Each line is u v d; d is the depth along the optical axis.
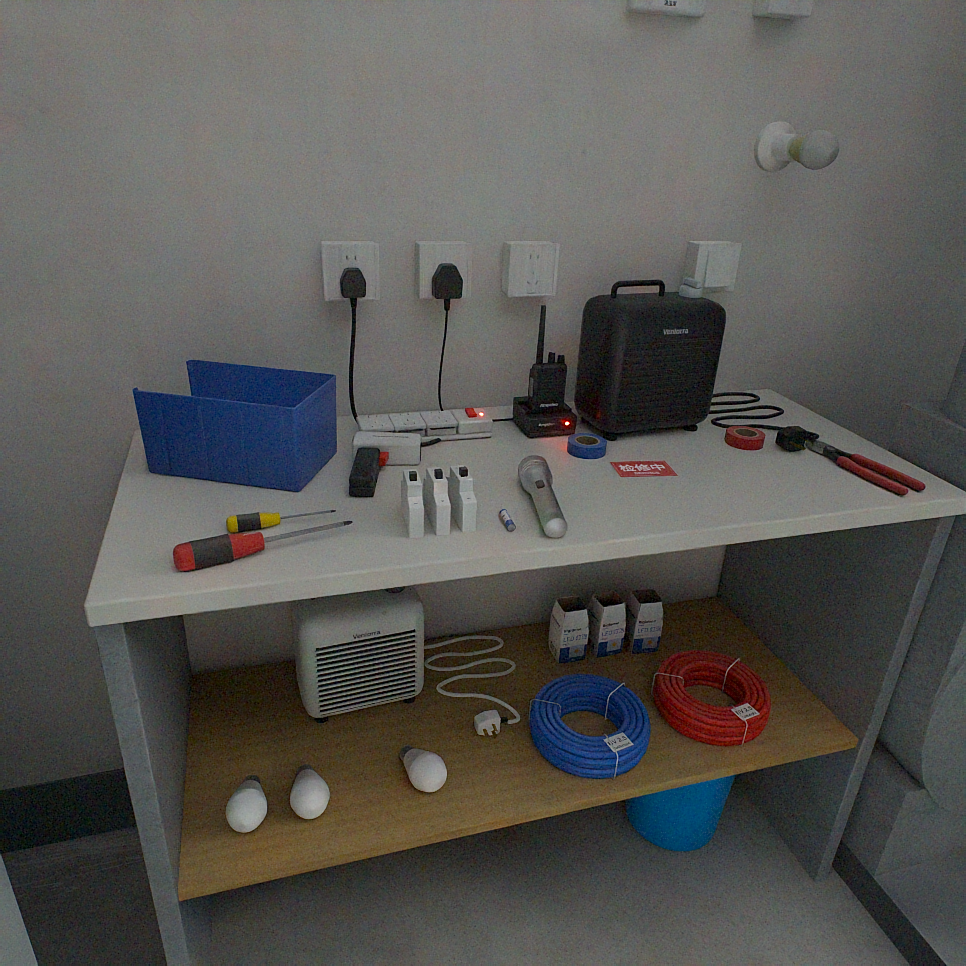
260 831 1.129
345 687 1.298
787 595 1.505
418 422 1.205
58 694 1.379
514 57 1.144
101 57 0.999
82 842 1.517
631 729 1.276
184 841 1.108
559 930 1.394
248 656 1.462
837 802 1.420
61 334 1.127
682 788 1.458
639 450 1.223
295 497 1.024
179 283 1.143
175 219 1.105
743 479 1.139
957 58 1.357
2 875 0.857
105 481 1.238
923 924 1.351
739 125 1.292
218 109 1.062
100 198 1.067
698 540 0.997
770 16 1.215
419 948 1.353
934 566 1.193
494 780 1.234
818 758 1.460
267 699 1.380
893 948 1.391
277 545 0.910
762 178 1.346
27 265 1.076
